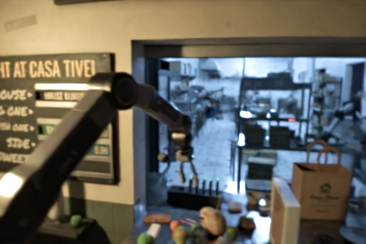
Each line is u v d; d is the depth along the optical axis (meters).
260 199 1.377
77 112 0.469
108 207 1.145
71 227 1.084
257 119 2.931
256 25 0.914
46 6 1.067
